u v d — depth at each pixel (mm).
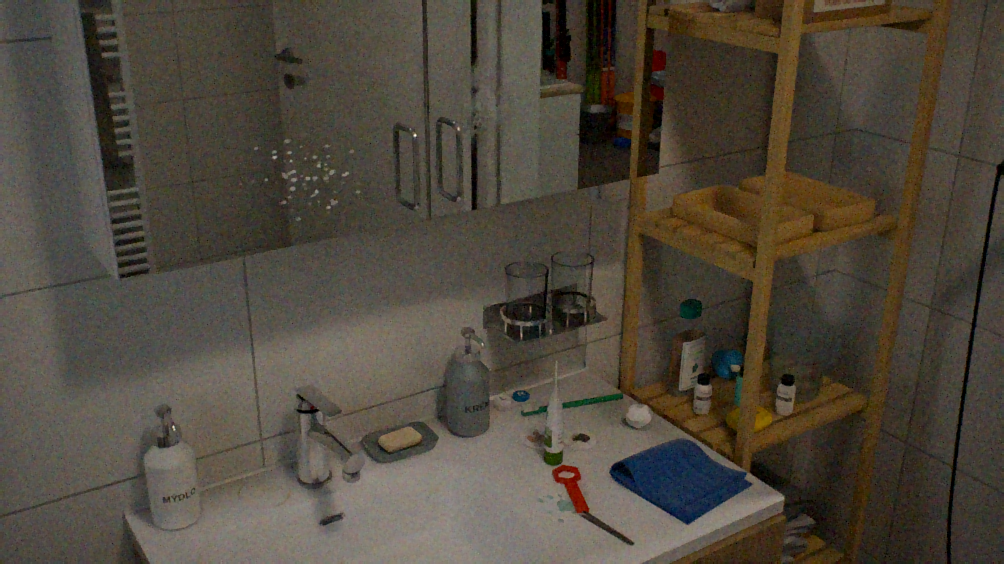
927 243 1945
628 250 1779
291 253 1439
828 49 1911
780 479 1958
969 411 1944
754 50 1807
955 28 1807
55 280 1273
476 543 1510
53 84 1198
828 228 1651
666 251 1851
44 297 1272
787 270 2059
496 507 1478
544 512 1434
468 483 1535
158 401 1402
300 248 1445
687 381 1827
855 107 2009
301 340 1495
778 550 1490
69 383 1326
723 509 1443
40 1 1162
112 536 1431
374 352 1572
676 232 1665
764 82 1847
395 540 1531
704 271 1924
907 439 2079
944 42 1574
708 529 1400
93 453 1375
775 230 1500
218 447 1477
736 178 1889
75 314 1301
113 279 1313
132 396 1379
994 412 1899
